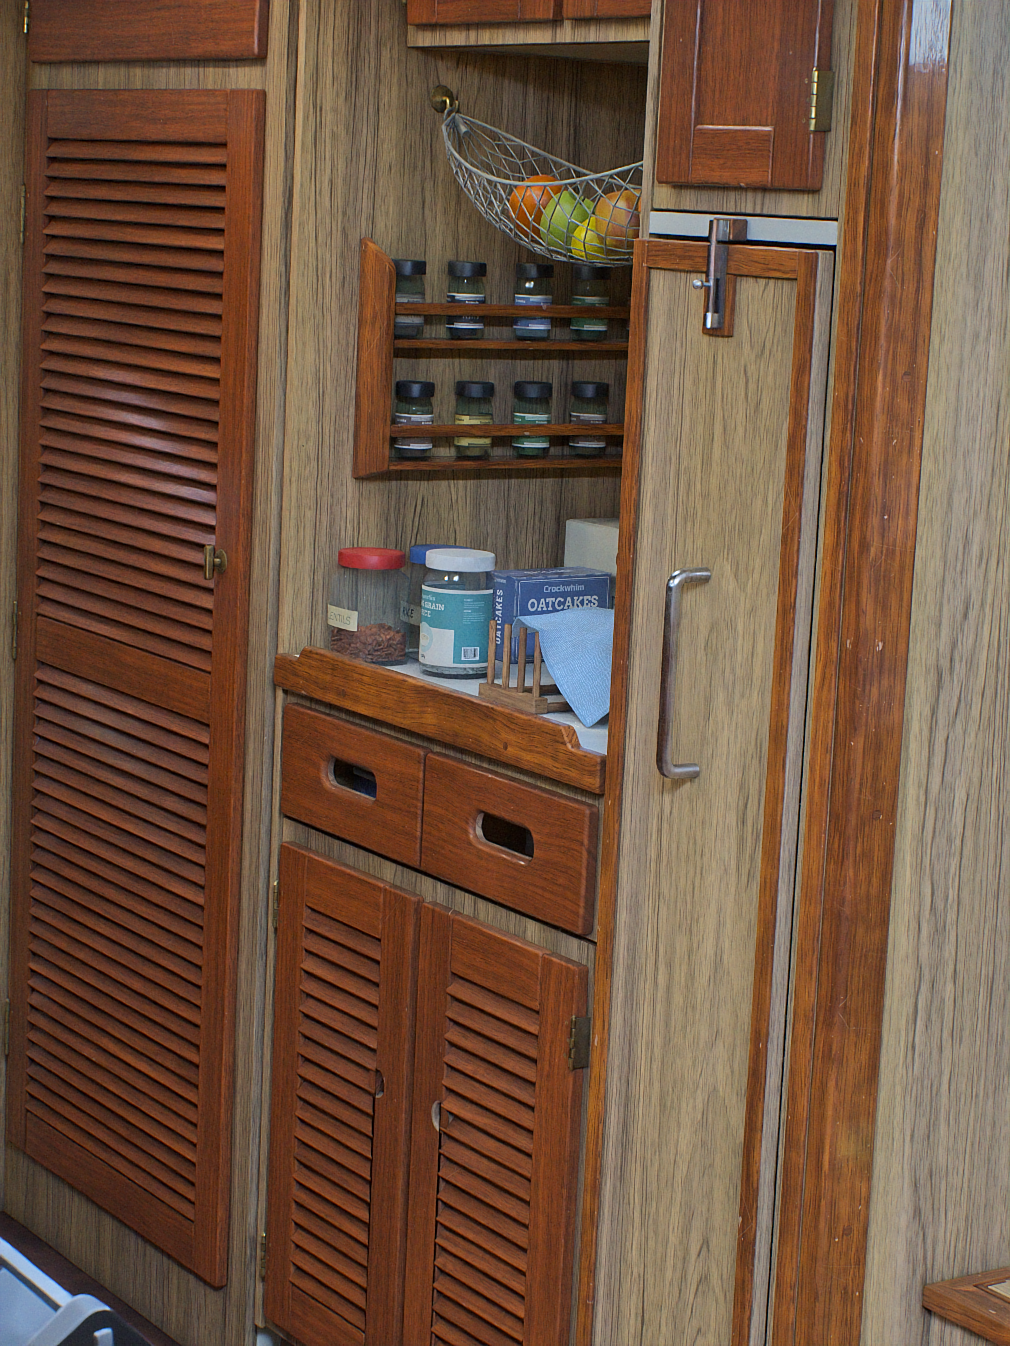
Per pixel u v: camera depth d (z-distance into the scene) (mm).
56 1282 3827
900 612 2504
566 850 2858
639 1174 2778
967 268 2529
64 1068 3856
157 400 3533
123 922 3675
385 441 3285
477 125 3359
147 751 3603
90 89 3637
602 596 3406
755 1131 2616
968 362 2547
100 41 3600
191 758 3496
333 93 3250
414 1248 3136
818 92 2479
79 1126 3837
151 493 3571
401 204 3321
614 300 3505
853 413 2481
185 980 3560
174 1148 3587
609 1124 2815
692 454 2651
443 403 3395
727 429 2607
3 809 3981
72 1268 3878
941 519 2559
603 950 2798
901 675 2516
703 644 2652
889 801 2532
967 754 2622
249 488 3365
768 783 2574
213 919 3471
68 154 3691
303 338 3279
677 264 2645
